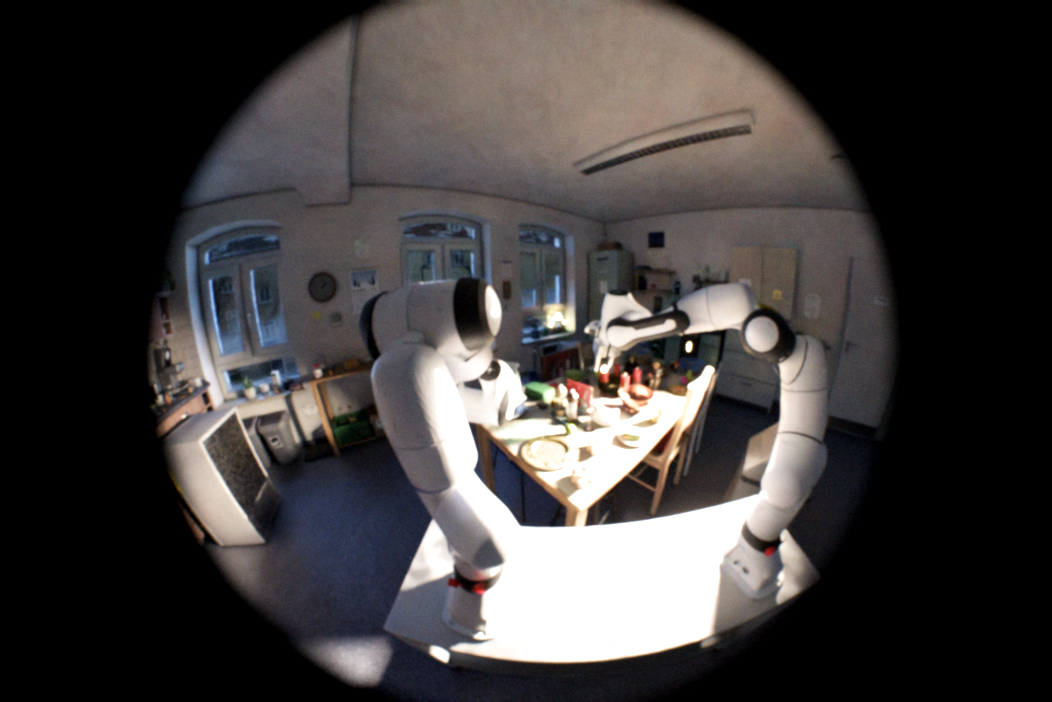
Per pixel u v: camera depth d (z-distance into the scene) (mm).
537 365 3561
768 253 1816
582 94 941
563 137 1439
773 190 1471
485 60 678
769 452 705
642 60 604
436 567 480
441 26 435
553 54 649
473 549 260
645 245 3521
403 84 739
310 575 712
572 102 1024
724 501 945
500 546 268
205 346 1161
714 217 2516
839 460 1021
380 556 981
